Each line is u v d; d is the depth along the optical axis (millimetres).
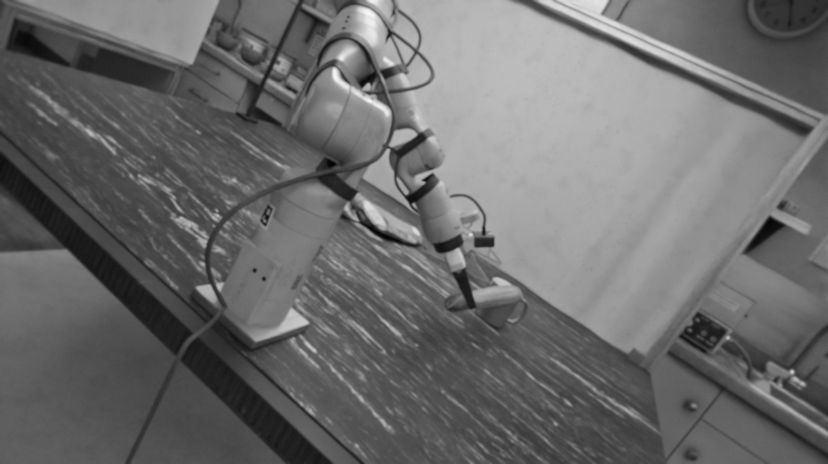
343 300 905
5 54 1144
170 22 2274
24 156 780
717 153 1556
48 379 1133
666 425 1784
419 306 1073
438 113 1916
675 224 1601
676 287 1612
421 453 625
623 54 1651
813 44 2072
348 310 879
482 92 1835
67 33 1972
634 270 1655
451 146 1883
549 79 1746
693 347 1823
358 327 841
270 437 570
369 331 849
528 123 1779
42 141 851
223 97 2505
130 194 844
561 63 1731
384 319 923
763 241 2047
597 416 1035
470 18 1851
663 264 1615
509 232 1802
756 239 2161
